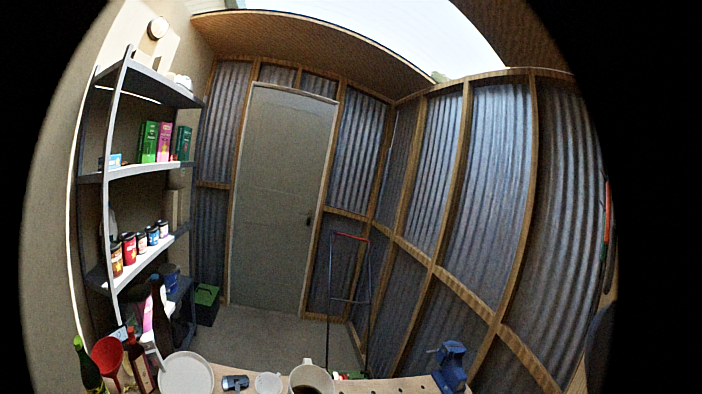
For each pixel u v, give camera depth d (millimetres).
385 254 2002
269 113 1742
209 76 1425
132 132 686
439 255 1178
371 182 2153
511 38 236
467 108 865
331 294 2555
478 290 896
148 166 685
